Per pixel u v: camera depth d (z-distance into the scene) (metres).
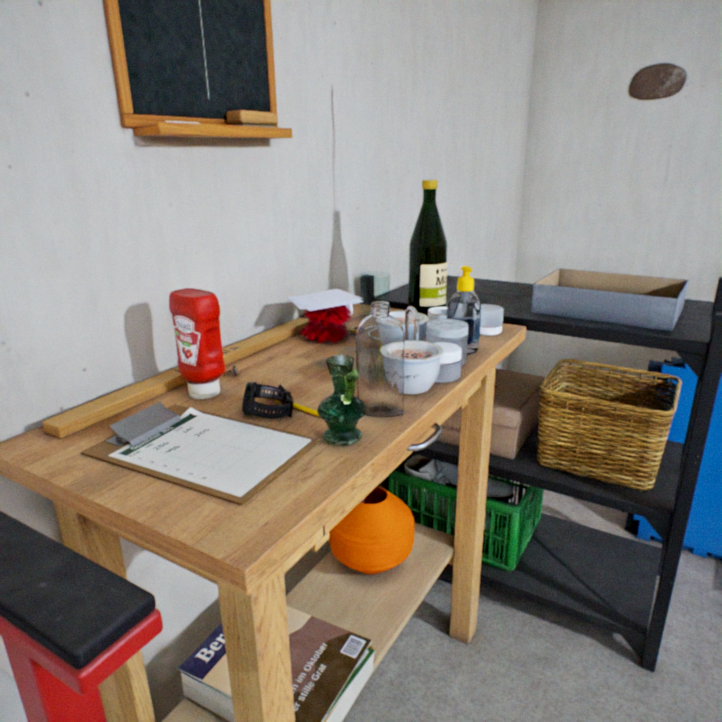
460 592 1.429
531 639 1.484
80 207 0.819
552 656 1.433
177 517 0.598
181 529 0.579
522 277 2.748
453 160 1.908
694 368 1.145
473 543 1.361
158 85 0.885
